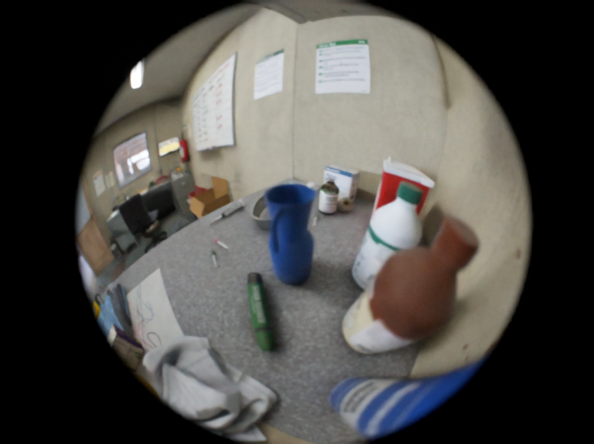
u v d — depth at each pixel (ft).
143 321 0.285
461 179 0.516
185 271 0.700
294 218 0.494
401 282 0.237
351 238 1.052
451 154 0.666
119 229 2.629
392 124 1.062
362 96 1.058
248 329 0.496
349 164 1.614
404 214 0.455
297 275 0.666
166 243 0.879
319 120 1.514
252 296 0.571
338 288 0.707
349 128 1.371
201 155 4.321
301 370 0.356
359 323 0.342
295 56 1.033
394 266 0.281
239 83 1.746
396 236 0.456
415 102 0.753
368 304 0.314
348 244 0.997
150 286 0.508
